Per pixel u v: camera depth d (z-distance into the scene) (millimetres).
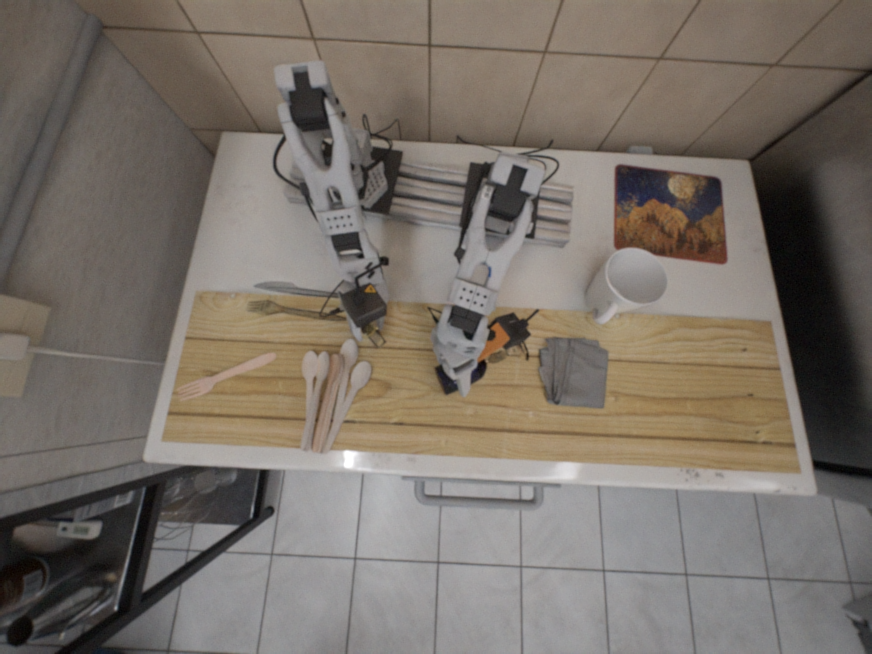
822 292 545
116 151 551
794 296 587
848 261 513
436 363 513
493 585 1214
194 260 549
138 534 683
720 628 1194
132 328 597
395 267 553
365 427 489
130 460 609
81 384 515
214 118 672
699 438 493
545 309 537
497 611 1195
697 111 600
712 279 558
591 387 487
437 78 563
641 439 491
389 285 545
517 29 483
